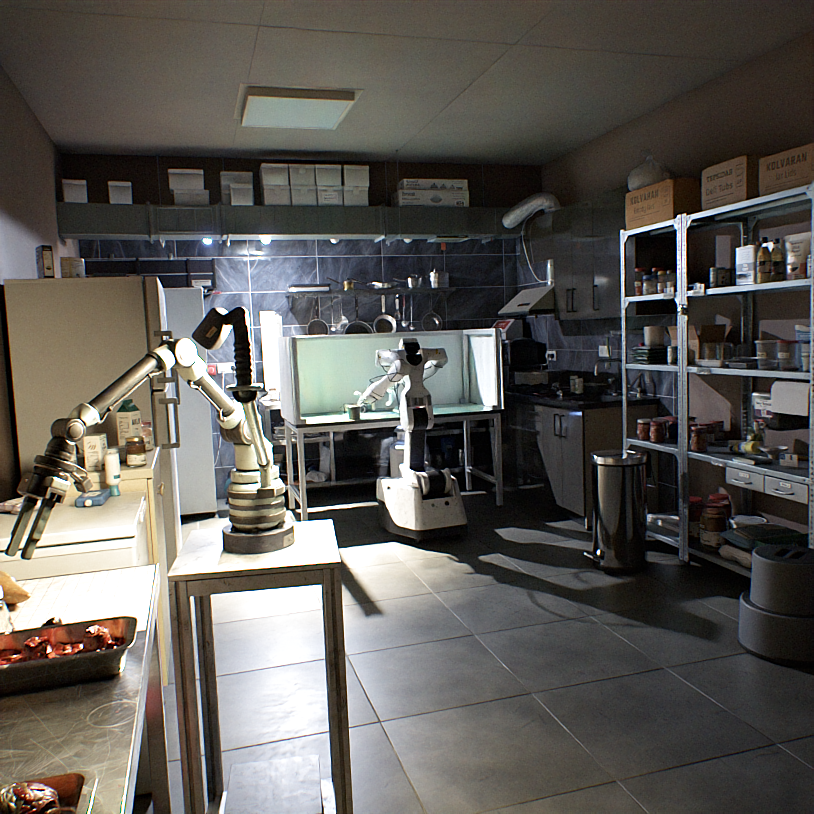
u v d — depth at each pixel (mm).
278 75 4093
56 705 1106
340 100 4404
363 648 3341
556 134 5588
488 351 6009
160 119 4810
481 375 6193
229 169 5898
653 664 3068
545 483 5618
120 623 1310
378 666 3153
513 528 5249
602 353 5824
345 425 5454
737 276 4149
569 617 3601
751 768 2330
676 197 4179
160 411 3582
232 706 2860
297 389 5322
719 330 4309
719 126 4436
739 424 4437
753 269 4035
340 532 5332
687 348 4188
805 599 3006
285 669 3161
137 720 1057
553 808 2175
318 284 6459
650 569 4255
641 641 3295
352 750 2522
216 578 1654
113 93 4277
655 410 5181
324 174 5754
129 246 6246
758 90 4122
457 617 3660
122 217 5353
